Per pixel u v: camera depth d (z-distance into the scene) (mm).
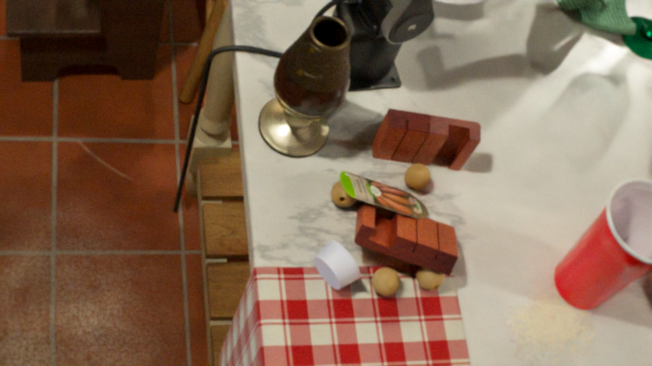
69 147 2020
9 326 1810
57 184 1973
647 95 1290
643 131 1258
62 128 2038
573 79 1272
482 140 1188
